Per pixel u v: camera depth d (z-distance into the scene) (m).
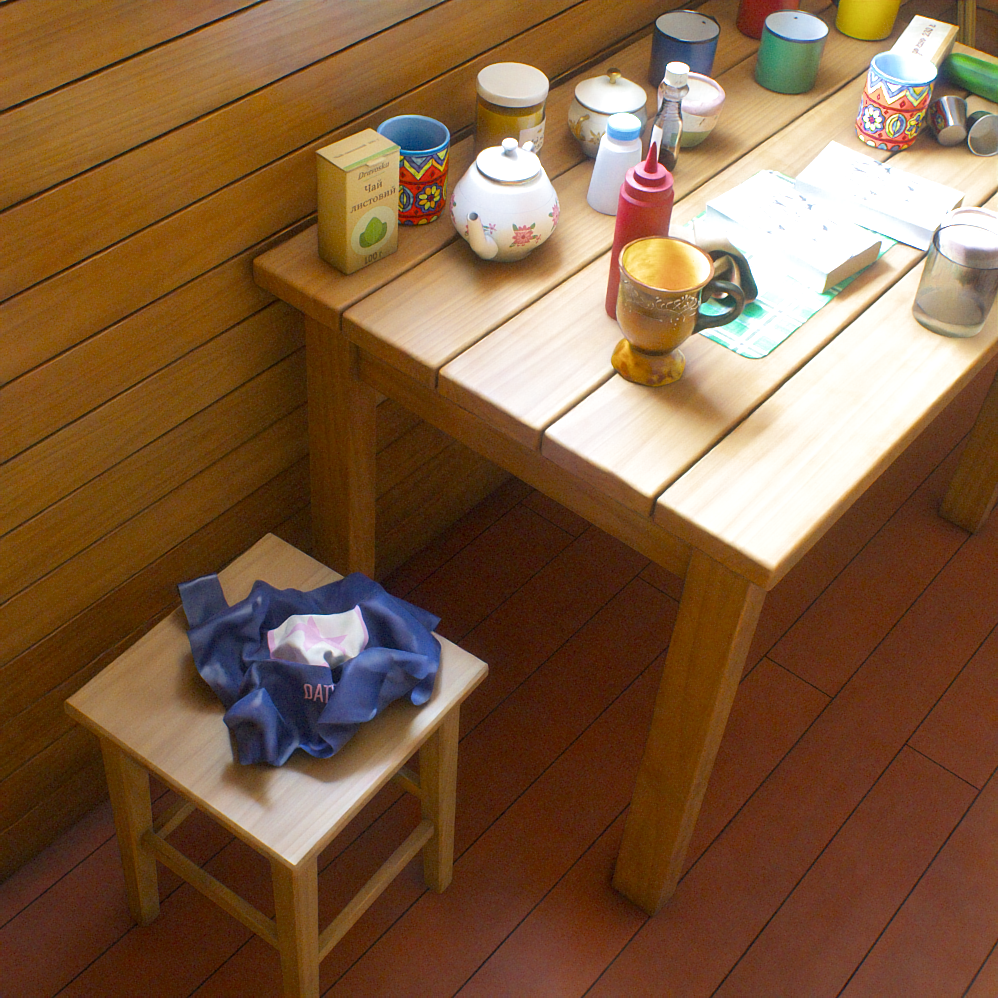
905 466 2.487
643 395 1.438
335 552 1.872
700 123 1.741
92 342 1.448
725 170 1.756
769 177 1.688
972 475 2.313
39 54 1.221
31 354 1.389
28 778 1.739
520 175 1.519
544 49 1.832
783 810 1.965
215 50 1.380
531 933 1.809
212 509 1.762
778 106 1.877
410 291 1.537
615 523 1.487
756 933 1.829
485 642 2.143
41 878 1.819
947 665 2.170
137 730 1.452
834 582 2.278
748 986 1.776
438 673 1.529
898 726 2.081
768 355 1.498
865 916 1.856
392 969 1.762
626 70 1.920
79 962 1.743
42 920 1.779
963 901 1.881
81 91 1.276
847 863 1.911
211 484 1.734
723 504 1.333
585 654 2.139
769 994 1.771
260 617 1.495
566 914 1.831
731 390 1.453
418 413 1.613
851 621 2.221
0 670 1.596
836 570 2.297
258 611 1.494
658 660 2.140
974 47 2.745
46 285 1.360
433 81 1.683
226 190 1.493
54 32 1.222
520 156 1.532
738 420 1.425
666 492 1.341
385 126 1.597
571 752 2.011
